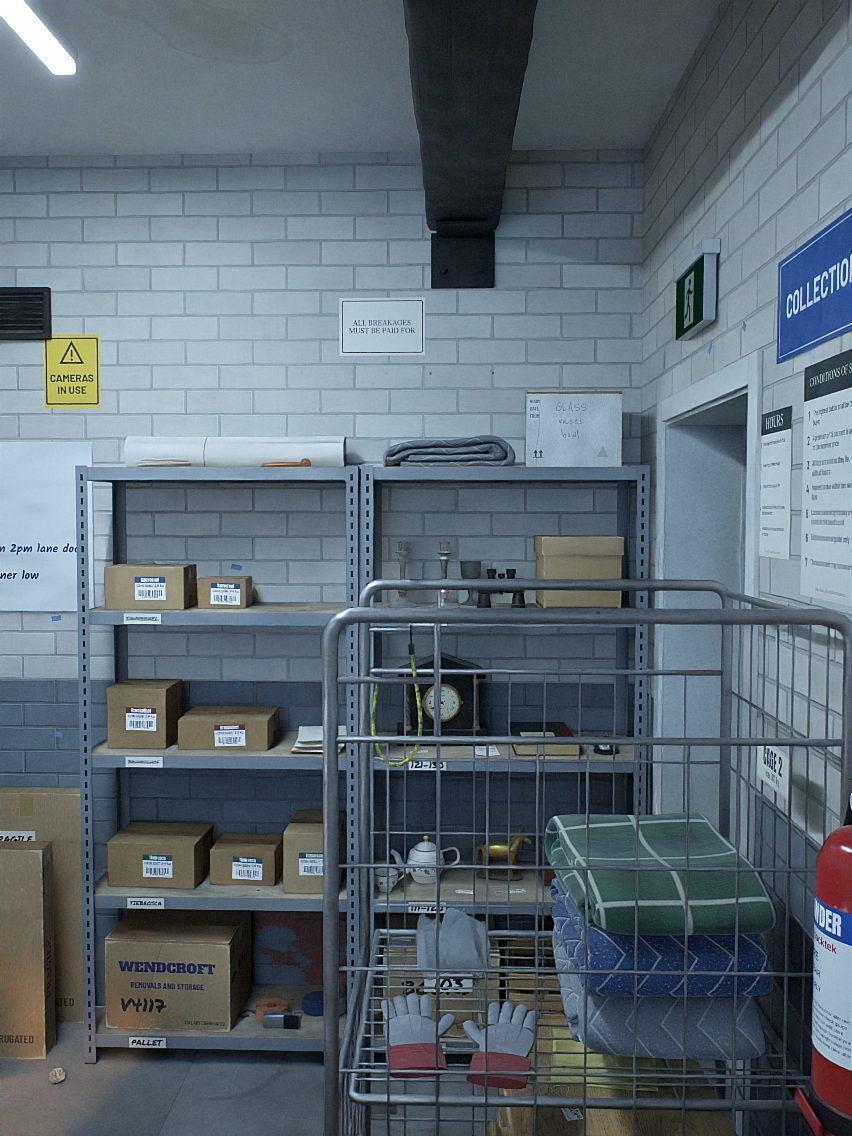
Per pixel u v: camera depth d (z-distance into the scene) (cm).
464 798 360.0
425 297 352.0
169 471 319.9
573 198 348.5
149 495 358.8
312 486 356.5
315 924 364.1
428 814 360.7
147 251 354.6
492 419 353.2
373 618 150.6
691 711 312.5
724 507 309.2
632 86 296.1
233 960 334.8
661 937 169.4
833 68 173.5
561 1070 187.2
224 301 354.5
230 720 330.5
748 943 168.2
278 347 354.6
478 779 359.5
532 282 350.4
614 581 215.0
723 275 244.0
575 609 150.4
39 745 364.6
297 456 343.1
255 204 352.5
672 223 301.1
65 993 356.3
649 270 336.3
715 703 312.2
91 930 327.8
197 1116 301.7
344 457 351.4
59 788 359.7
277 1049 327.8
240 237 353.2
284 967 365.3
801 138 189.4
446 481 354.1
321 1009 341.6
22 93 301.6
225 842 343.1
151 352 356.3
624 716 356.1
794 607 192.6
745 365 220.5
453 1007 329.2
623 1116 173.6
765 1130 209.4
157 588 328.8
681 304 271.6
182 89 298.6
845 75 168.2
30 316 355.5
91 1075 323.5
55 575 360.0
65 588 360.1
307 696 360.2
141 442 345.9
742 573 308.8
